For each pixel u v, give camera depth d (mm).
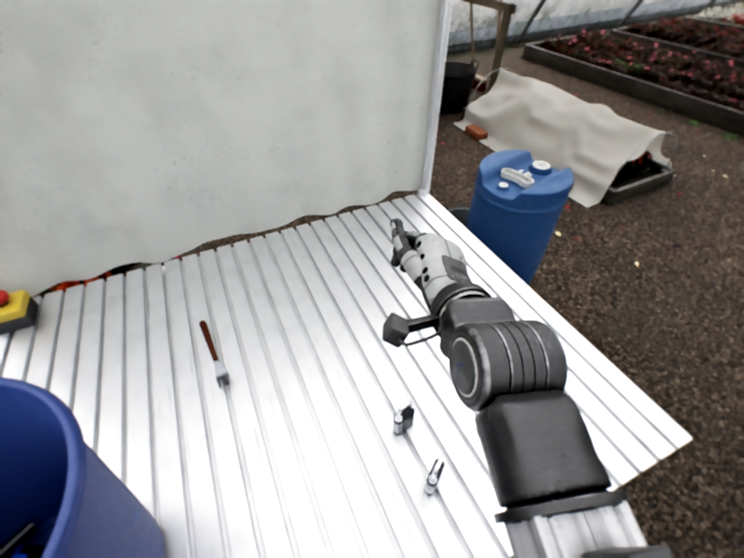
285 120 923
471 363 279
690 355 1617
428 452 636
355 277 939
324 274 948
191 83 782
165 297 912
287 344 811
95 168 795
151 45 719
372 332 832
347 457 632
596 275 1970
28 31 625
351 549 541
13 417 422
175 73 763
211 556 538
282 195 1038
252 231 1069
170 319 851
